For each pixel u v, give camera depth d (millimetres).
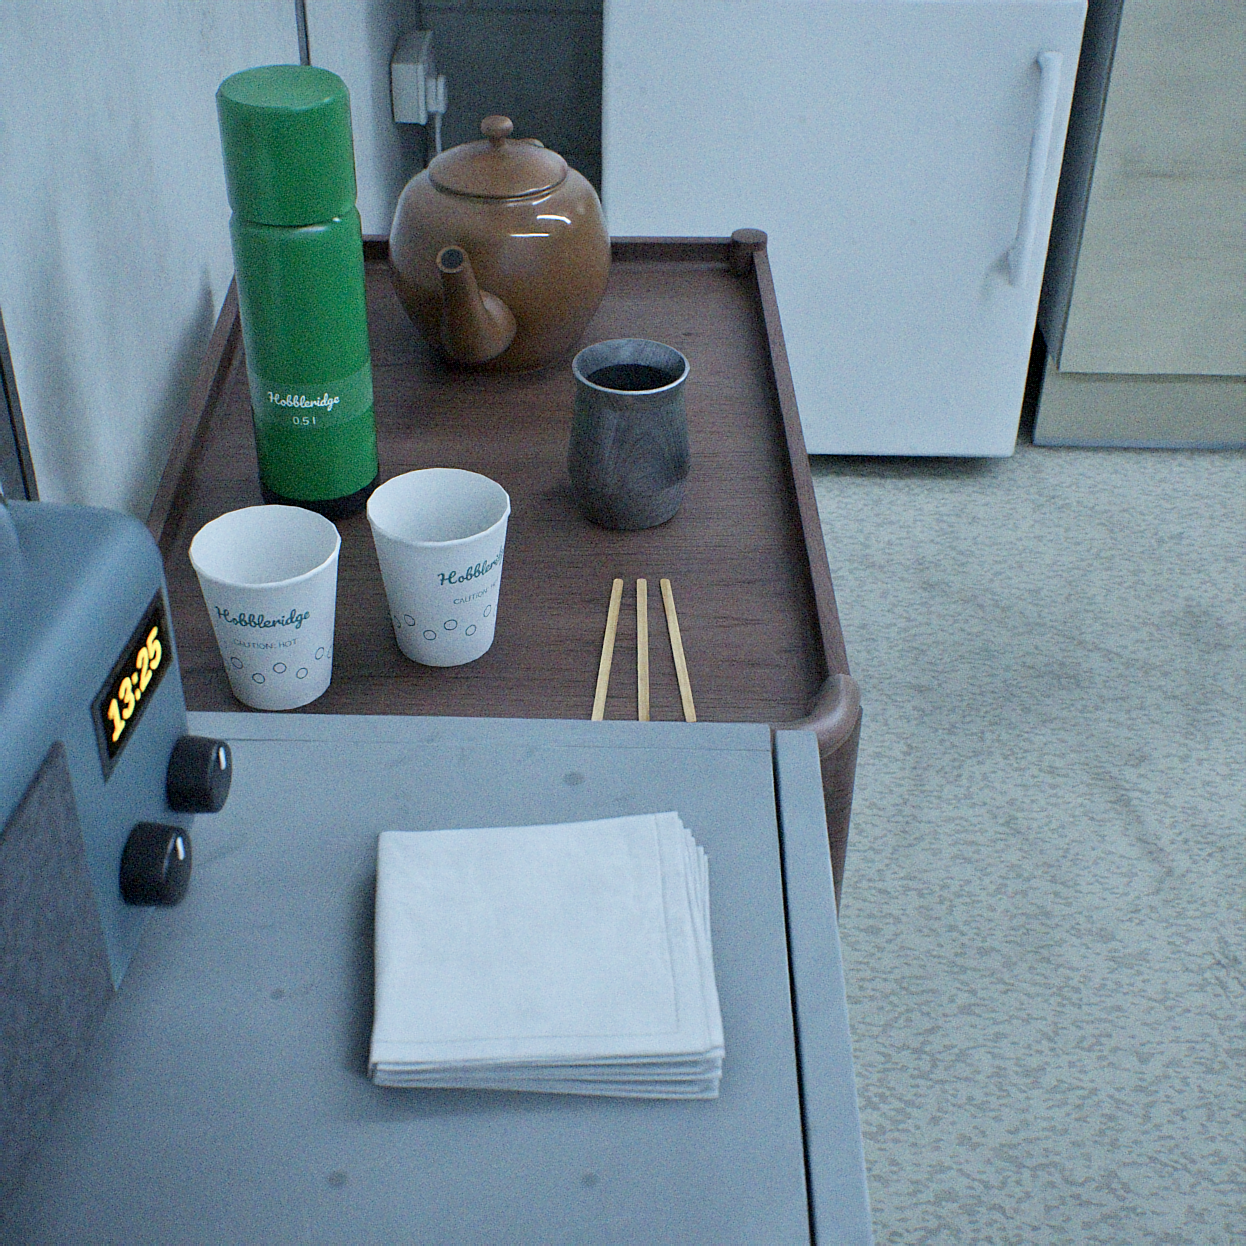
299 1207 572
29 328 1053
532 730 763
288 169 1029
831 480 2584
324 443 1132
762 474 1223
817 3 2195
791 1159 589
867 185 2327
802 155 2305
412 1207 572
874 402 2508
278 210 1043
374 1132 595
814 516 1140
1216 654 2262
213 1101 604
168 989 644
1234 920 1889
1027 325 2437
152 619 610
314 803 724
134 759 607
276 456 1143
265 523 1015
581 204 1281
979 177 2318
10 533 585
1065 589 2372
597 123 2938
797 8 2199
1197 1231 1584
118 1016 634
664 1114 602
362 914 675
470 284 1199
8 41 1011
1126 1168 1636
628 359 1166
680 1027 613
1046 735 2128
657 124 2285
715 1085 611
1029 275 2395
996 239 2366
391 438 1255
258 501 1187
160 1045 623
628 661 1052
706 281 1463
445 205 1262
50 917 542
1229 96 2304
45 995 543
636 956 640
